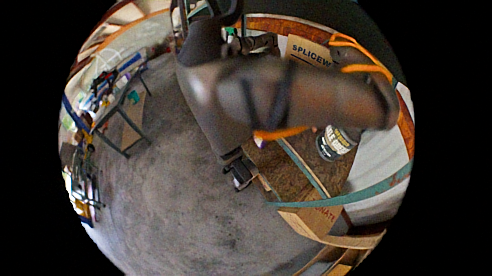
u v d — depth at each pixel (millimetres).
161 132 1447
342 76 60
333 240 353
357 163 531
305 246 588
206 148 1301
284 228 771
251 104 102
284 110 105
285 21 518
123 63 2071
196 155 1250
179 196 972
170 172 1120
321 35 383
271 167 665
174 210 876
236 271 488
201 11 308
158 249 534
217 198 984
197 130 1451
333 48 108
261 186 940
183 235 723
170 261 465
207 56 117
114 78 637
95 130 529
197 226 803
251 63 97
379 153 300
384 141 244
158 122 1564
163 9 2601
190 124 1513
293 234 713
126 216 669
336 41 92
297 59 353
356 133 180
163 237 659
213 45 122
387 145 216
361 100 50
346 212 649
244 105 115
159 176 1080
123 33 1984
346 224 574
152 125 1534
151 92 2168
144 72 3450
